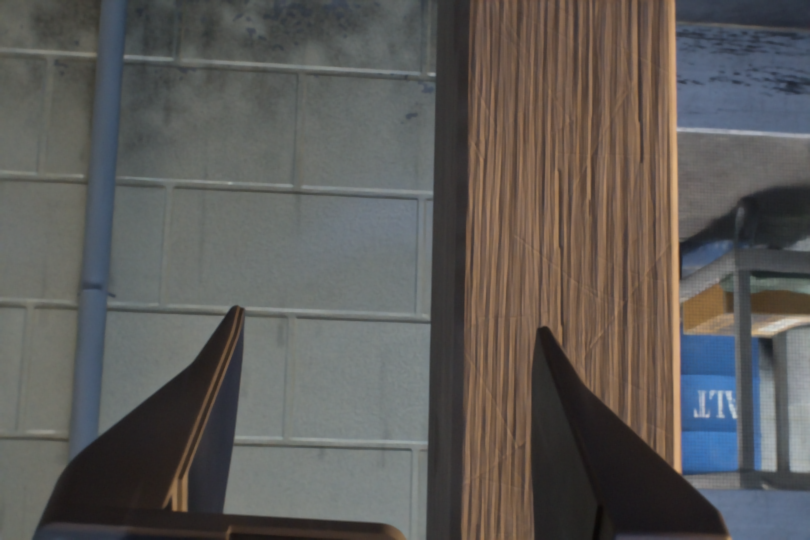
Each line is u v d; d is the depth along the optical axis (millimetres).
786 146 3181
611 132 802
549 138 797
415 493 2011
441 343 833
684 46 2376
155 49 2092
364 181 2089
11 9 2080
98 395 1939
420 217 2093
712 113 2357
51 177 2042
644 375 776
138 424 233
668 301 785
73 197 2036
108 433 230
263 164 2078
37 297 2002
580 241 787
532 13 811
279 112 2097
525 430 762
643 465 235
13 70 2063
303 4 2133
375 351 2040
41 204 2029
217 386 249
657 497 225
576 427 246
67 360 1988
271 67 2113
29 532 1936
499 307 774
